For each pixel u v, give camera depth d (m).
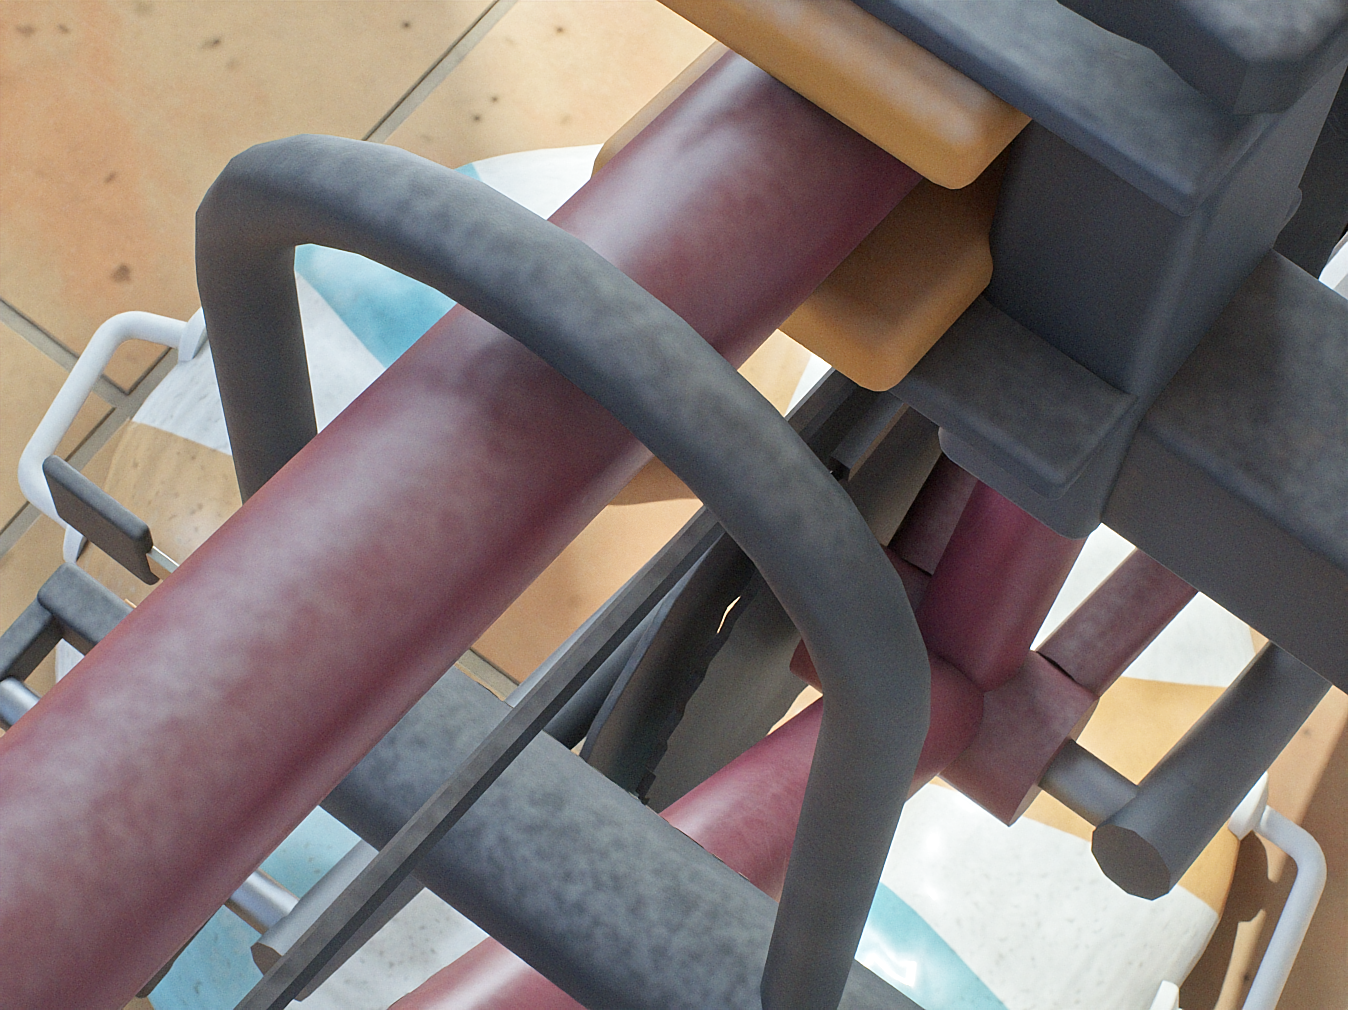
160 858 0.310
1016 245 0.399
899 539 0.835
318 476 0.336
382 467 0.336
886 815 0.392
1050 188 0.383
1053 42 0.362
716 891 0.505
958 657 0.793
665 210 0.362
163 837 0.310
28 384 1.350
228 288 0.390
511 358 0.347
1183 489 0.428
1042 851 1.227
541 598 1.315
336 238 0.352
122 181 1.392
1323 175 0.745
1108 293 0.393
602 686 0.798
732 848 0.658
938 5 0.362
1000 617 0.778
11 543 1.320
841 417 0.772
